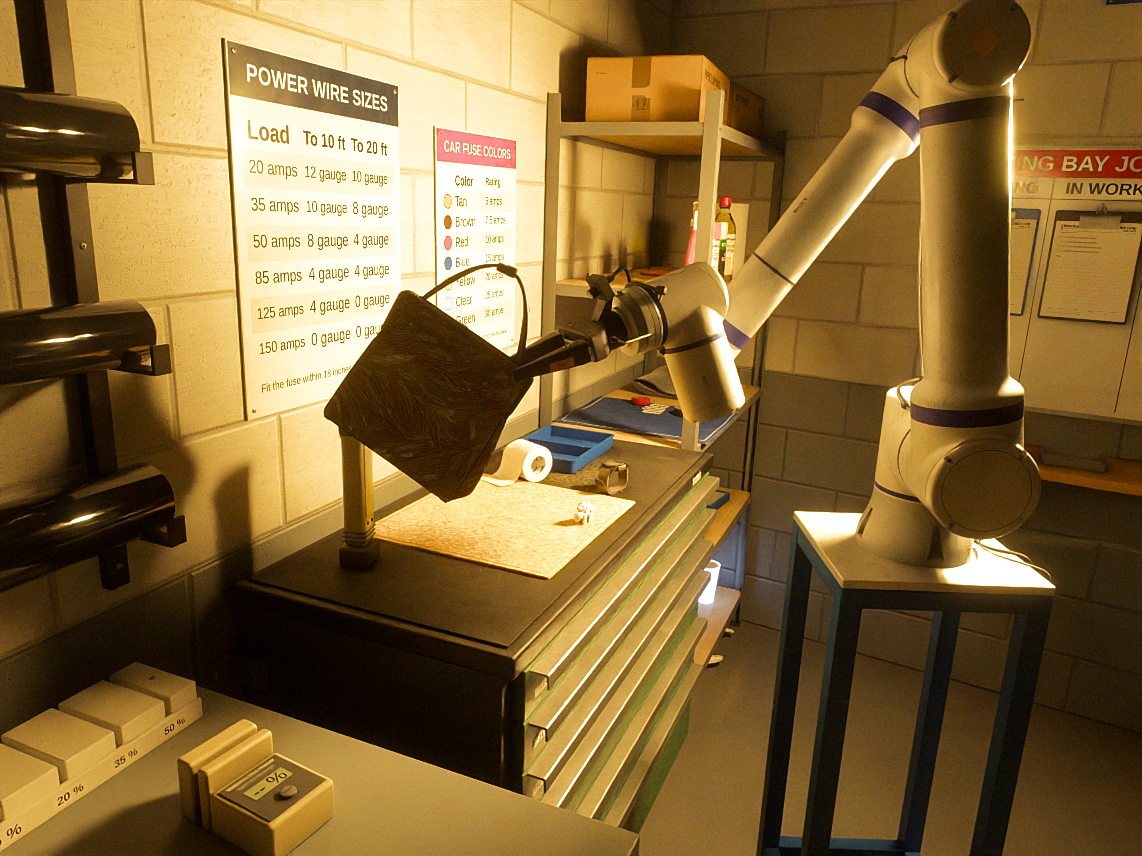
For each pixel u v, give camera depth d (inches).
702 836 84.22
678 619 73.28
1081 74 93.49
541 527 60.81
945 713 106.91
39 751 36.66
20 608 39.57
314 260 54.84
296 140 51.89
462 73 68.57
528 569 53.67
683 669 82.73
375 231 60.39
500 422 45.94
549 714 47.57
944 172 44.83
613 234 105.48
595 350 45.55
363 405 47.07
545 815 36.67
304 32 51.59
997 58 42.08
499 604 49.22
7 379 33.37
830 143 108.45
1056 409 100.91
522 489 68.89
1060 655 106.90
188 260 45.83
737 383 50.02
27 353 33.59
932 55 42.93
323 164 54.42
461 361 46.29
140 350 38.62
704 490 76.83
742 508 117.05
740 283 53.21
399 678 47.39
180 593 48.43
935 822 87.42
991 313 45.87
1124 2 90.12
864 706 107.78
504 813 36.70
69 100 34.36
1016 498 47.21
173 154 44.04
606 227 102.93
